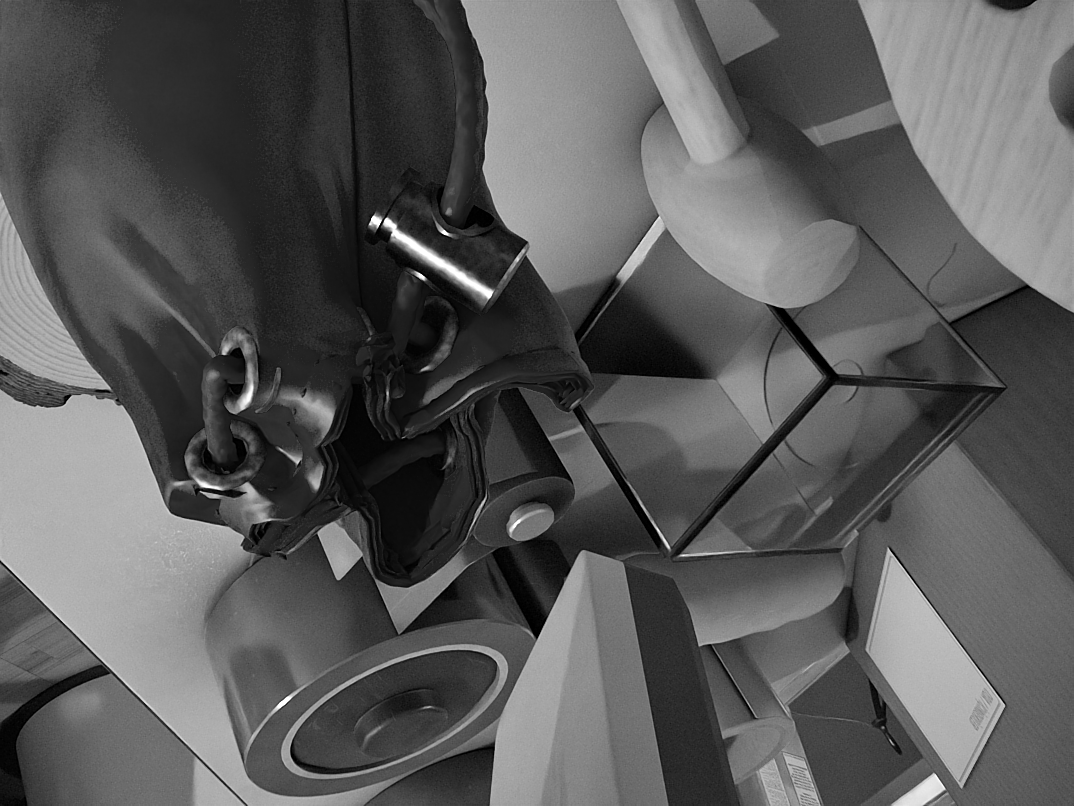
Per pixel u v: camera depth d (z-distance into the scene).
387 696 0.414
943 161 0.248
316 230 0.135
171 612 0.427
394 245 0.129
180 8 0.141
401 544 0.154
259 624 0.406
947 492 0.478
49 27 0.150
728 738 0.663
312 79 0.141
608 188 0.352
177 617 0.431
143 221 0.141
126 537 0.387
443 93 0.152
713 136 0.296
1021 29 0.227
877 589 0.610
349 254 0.140
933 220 0.427
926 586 0.544
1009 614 0.474
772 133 0.302
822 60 0.347
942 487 0.480
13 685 1.806
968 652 0.532
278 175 0.136
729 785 0.075
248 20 0.140
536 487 0.347
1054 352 0.465
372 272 0.143
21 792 2.046
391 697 0.414
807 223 0.286
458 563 0.372
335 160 0.141
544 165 0.336
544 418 0.426
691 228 0.307
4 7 0.159
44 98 0.149
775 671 0.704
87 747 1.779
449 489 0.152
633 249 0.377
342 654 0.386
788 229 0.287
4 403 0.325
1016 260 0.236
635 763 0.073
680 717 0.079
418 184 0.131
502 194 0.338
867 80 0.360
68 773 1.769
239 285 0.132
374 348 0.129
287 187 0.136
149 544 0.394
